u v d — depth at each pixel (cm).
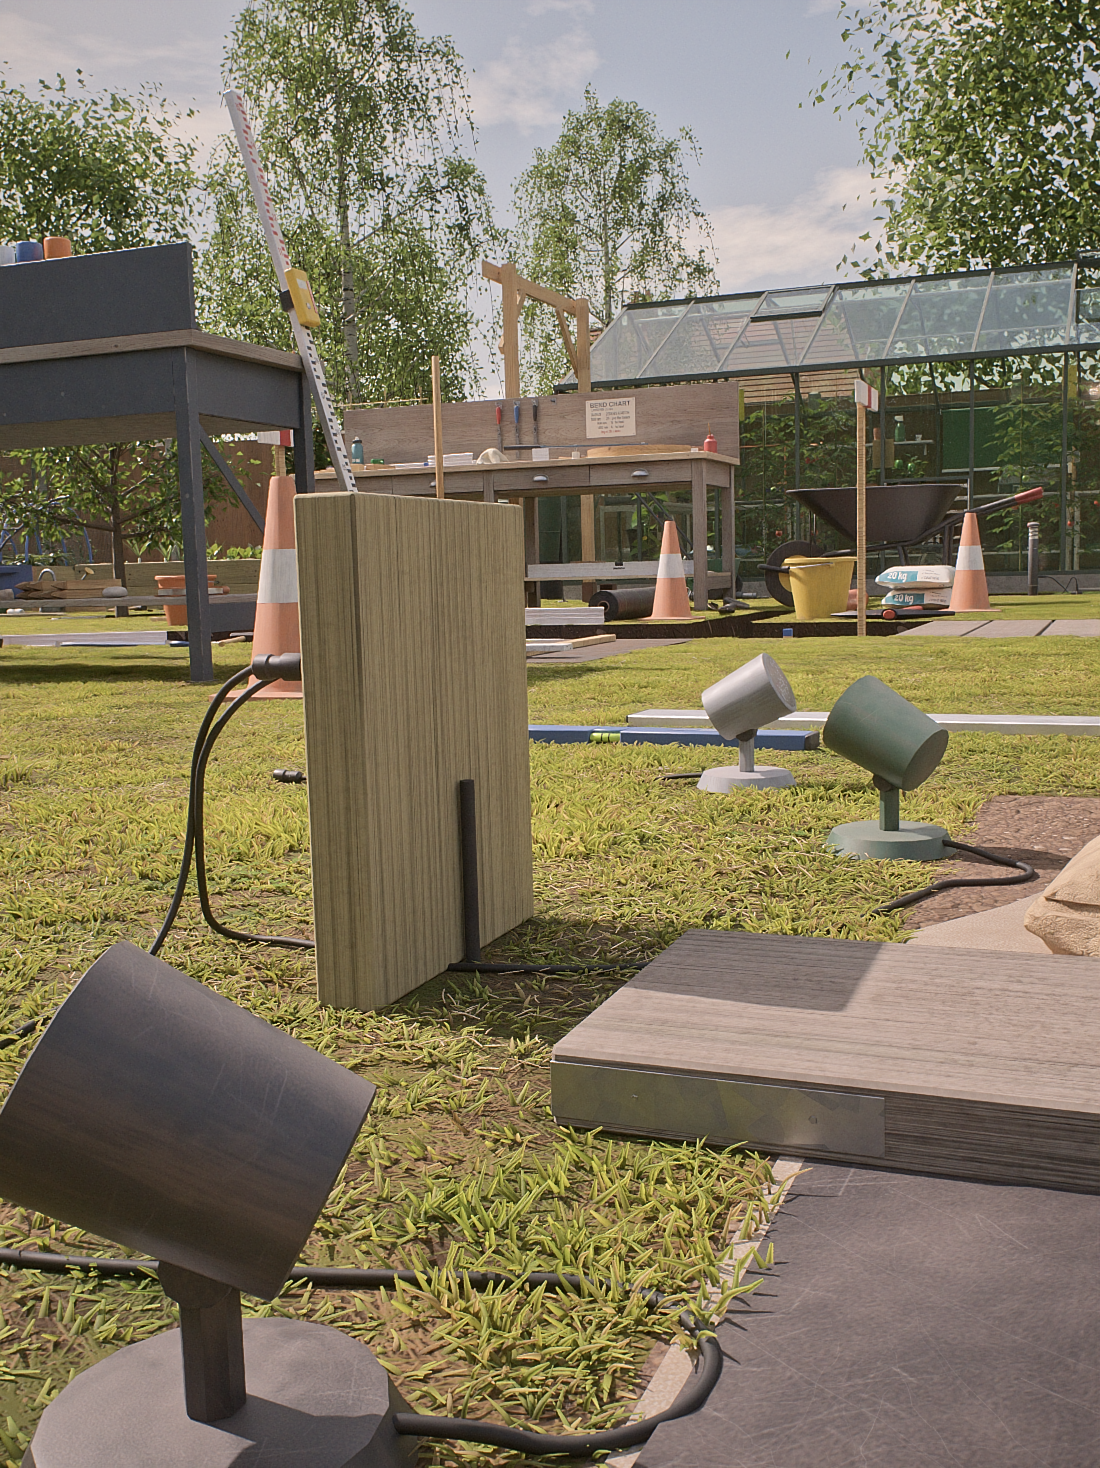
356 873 81.1
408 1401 43.6
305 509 79.4
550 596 1147.6
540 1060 73.5
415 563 85.3
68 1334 47.9
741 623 710.4
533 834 130.5
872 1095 58.9
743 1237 53.3
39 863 126.0
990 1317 46.6
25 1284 51.3
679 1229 53.5
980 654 351.7
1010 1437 40.1
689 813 141.5
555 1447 40.3
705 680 300.8
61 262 344.2
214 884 115.8
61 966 92.5
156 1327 48.3
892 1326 45.7
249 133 378.3
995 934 95.4
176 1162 36.2
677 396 825.4
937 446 1315.0
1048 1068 59.9
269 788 170.4
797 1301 48.1
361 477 837.6
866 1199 56.1
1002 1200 55.6
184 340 334.1
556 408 853.6
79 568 1210.4
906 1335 45.1
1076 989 70.7
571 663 377.3
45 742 216.6
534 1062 72.9
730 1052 62.9
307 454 386.6
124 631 691.3
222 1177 36.4
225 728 235.4
